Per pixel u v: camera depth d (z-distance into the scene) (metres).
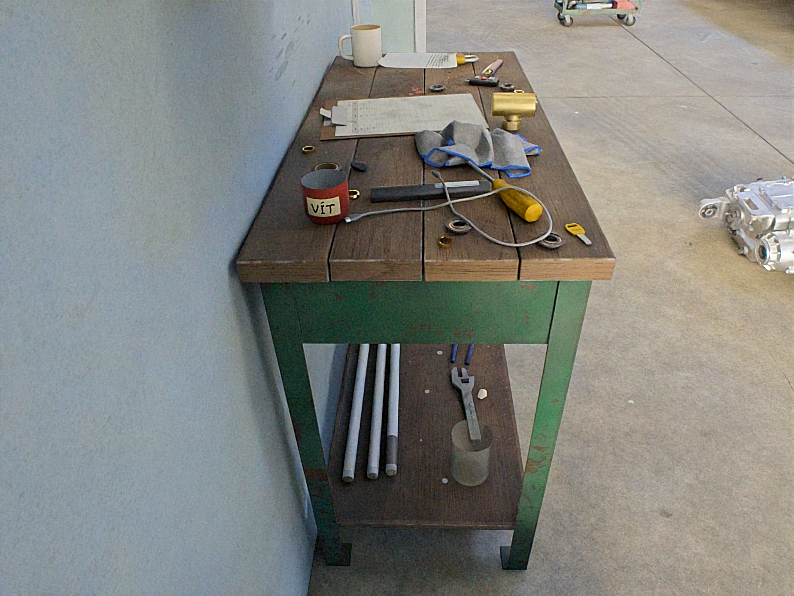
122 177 0.484
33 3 0.369
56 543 0.392
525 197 0.786
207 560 0.667
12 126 0.352
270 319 0.819
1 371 0.343
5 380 0.346
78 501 0.419
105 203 0.458
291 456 1.089
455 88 1.276
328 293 0.789
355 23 2.059
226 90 0.738
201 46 0.654
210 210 0.685
